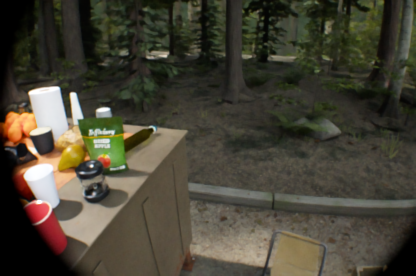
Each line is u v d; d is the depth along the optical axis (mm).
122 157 616
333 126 2813
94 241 379
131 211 540
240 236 1409
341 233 1396
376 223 1449
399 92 3271
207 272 1141
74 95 804
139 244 580
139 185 566
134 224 555
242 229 1470
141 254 591
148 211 627
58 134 771
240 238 1392
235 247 1318
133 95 2888
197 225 1498
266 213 1626
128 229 524
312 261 871
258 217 1585
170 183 810
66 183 545
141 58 3625
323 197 1647
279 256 909
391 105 3361
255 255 1260
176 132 929
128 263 517
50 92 721
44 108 713
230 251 1289
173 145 807
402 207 1456
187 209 1049
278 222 1533
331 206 1560
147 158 709
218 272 1143
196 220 1545
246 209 1669
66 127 813
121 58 3569
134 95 2888
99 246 407
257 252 1282
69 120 1037
